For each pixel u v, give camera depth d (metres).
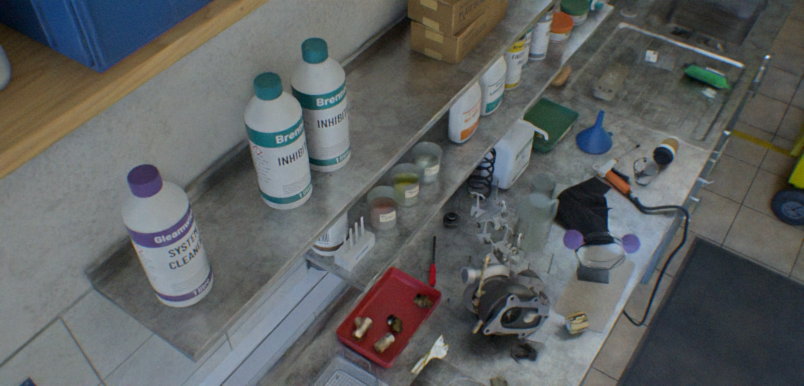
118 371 1.203
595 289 1.924
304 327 1.750
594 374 2.717
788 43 4.207
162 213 0.891
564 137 2.350
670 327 2.853
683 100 2.490
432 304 1.875
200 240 0.980
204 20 0.675
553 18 2.004
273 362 1.689
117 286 1.046
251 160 1.228
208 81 1.093
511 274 1.810
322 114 1.109
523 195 2.171
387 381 1.745
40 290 0.987
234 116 1.182
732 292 2.970
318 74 1.072
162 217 0.891
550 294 1.919
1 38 0.658
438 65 1.411
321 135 1.141
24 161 0.568
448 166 1.666
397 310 1.882
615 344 2.807
